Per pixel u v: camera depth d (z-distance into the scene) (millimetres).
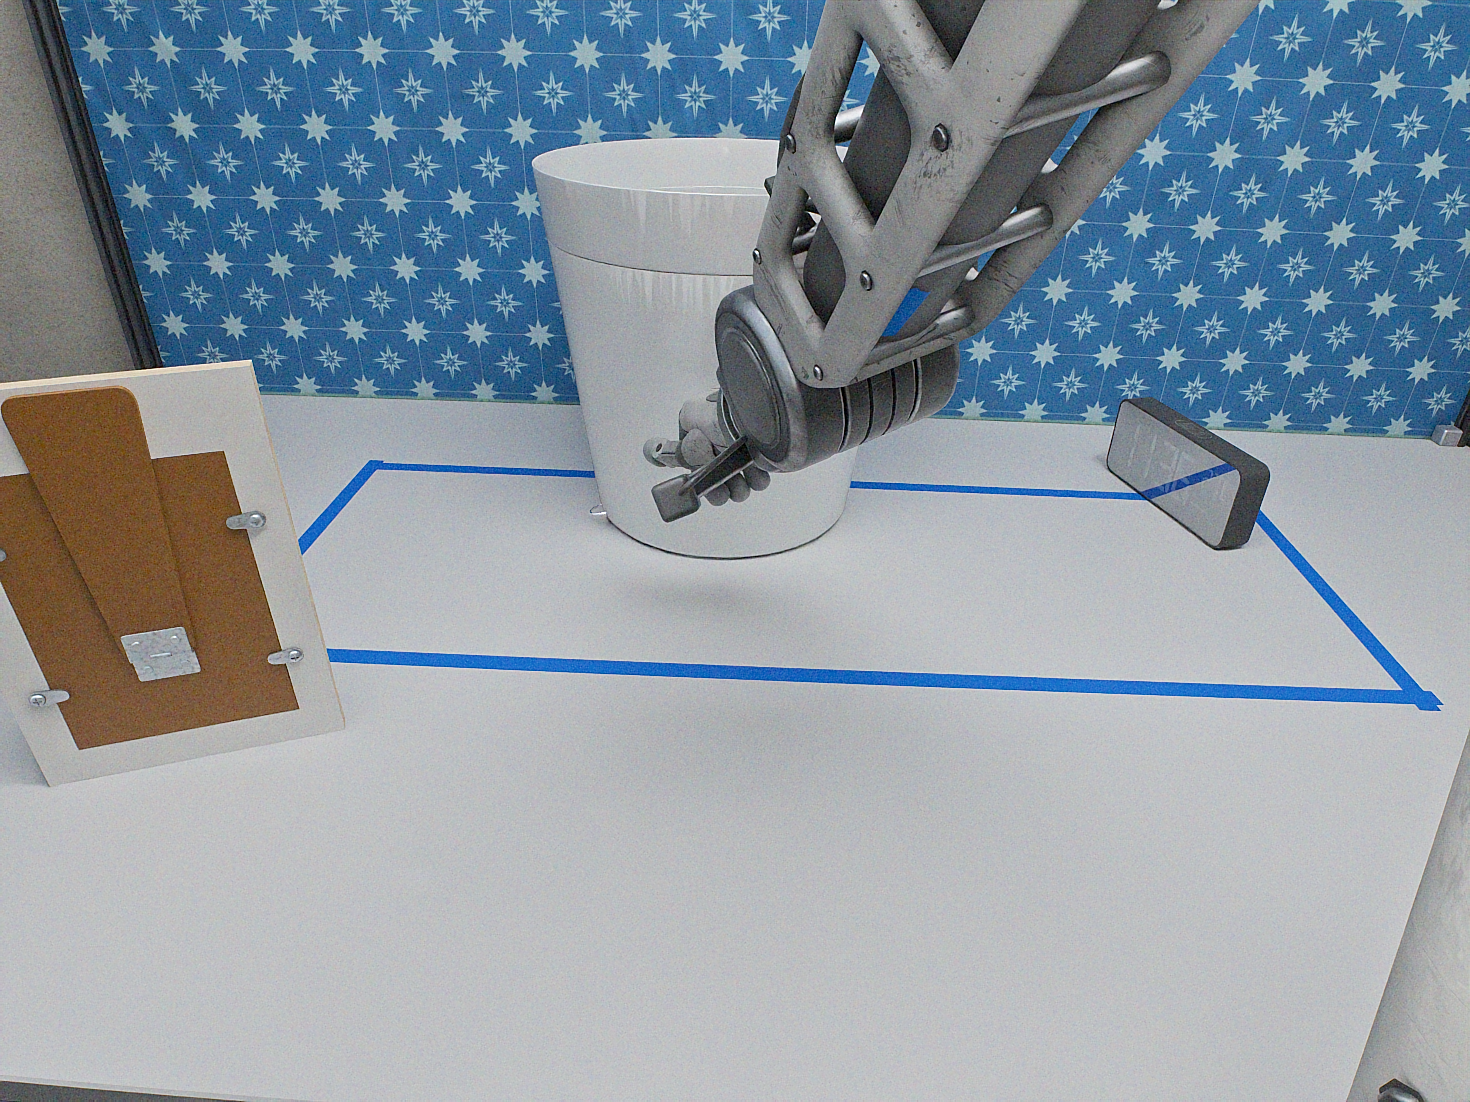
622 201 560
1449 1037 70
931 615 658
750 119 836
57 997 388
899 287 253
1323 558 742
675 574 697
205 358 975
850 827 485
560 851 466
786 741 541
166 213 898
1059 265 892
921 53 198
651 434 658
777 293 322
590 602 662
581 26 802
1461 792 70
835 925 432
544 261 909
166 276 930
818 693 580
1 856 451
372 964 408
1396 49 783
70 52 824
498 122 845
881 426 373
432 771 513
